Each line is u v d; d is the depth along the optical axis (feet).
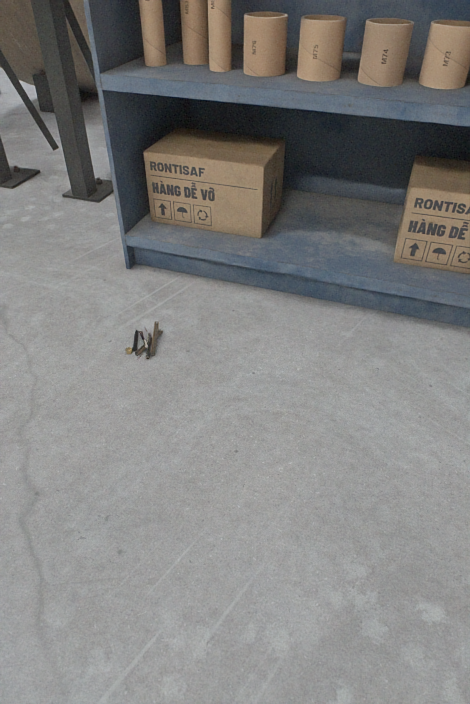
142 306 3.895
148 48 3.426
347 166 4.504
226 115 4.572
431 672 1.996
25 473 2.708
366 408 3.089
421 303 3.715
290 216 4.369
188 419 3.012
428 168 3.657
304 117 4.363
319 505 2.571
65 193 5.432
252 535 2.443
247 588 2.247
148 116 4.043
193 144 4.019
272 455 2.812
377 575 2.295
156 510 2.543
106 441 2.880
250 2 3.954
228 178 3.811
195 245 3.965
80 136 4.988
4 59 5.318
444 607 2.188
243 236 4.084
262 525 2.484
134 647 2.060
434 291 3.515
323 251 3.906
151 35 3.370
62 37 4.440
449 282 3.579
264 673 1.991
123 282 4.153
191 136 4.171
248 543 2.411
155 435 2.916
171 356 3.448
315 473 2.721
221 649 2.056
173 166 3.891
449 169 3.646
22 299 3.958
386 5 3.684
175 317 3.789
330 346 3.540
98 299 3.963
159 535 2.439
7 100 8.405
